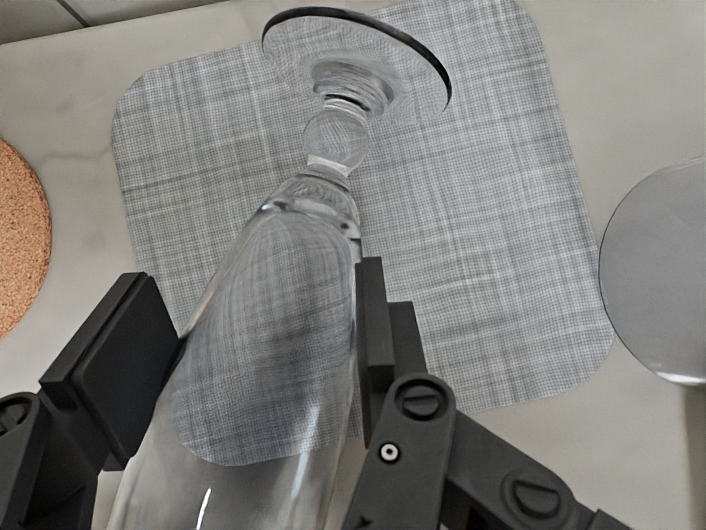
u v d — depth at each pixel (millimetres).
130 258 165
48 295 166
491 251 156
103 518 161
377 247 158
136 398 102
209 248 162
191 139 164
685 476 150
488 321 155
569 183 156
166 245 163
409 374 77
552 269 155
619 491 151
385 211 159
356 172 160
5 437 73
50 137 169
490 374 154
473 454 69
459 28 161
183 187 164
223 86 165
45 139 169
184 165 164
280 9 166
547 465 153
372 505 59
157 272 163
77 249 167
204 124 164
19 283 163
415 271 157
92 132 168
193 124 165
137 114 166
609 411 153
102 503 161
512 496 63
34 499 81
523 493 62
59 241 167
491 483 65
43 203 166
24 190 165
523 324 154
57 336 165
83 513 84
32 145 170
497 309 155
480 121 159
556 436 153
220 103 164
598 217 156
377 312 89
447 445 65
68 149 169
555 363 153
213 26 168
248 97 164
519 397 153
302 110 163
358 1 165
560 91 159
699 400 151
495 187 157
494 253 156
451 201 158
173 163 164
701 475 150
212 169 163
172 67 166
